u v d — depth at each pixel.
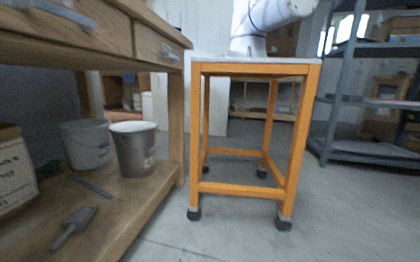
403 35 1.065
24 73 0.809
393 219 0.825
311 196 0.978
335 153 1.310
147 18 0.468
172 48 0.691
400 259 0.631
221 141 1.870
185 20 1.785
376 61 2.813
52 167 0.801
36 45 0.265
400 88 2.364
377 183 1.137
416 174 1.278
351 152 1.294
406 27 1.121
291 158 0.647
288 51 3.063
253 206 0.881
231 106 3.059
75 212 0.558
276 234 0.719
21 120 0.814
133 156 0.771
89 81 1.026
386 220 0.817
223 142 1.840
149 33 0.526
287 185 0.670
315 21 2.866
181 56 0.791
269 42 3.100
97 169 0.880
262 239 0.694
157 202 0.740
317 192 1.017
